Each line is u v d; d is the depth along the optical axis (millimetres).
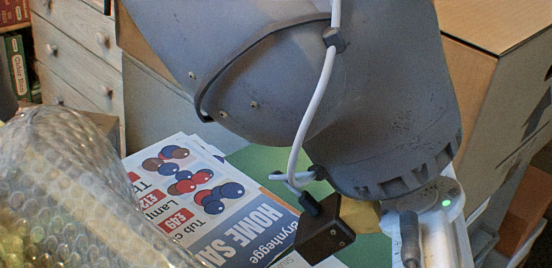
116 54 1472
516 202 1182
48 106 1047
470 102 571
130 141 1121
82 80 1662
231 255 553
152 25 292
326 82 266
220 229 580
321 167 354
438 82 329
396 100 313
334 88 278
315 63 265
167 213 590
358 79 292
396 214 396
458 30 564
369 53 287
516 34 574
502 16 611
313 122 288
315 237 399
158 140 1043
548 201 1216
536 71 653
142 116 1053
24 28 1935
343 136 325
